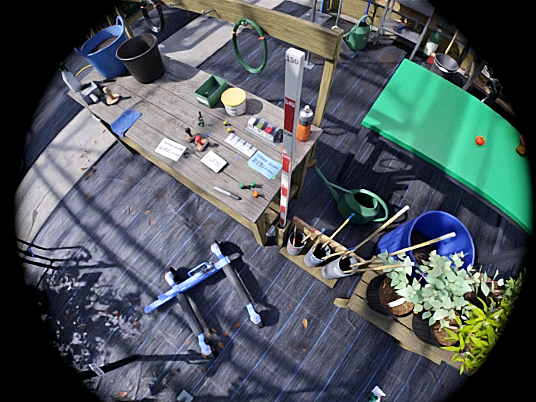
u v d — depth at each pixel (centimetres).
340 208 181.5
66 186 201.8
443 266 69.0
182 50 265.7
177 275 171.4
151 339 155.9
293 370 148.3
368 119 127.4
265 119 120.1
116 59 125.9
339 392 142.5
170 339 156.0
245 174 108.9
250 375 147.7
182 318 161.2
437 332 101.2
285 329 158.0
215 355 148.4
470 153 119.3
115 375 146.0
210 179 108.2
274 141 114.1
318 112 109.3
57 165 211.1
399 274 93.4
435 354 110.5
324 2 277.5
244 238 181.4
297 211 188.6
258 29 81.3
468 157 118.3
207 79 121.8
